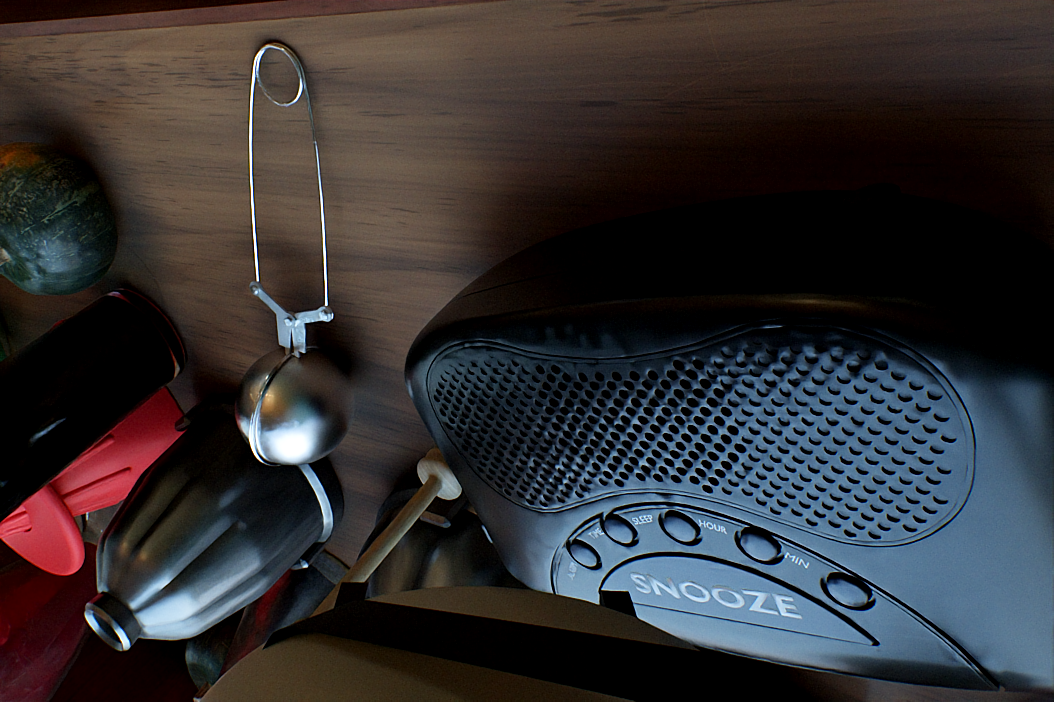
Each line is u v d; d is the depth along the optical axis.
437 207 0.325
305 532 0.458
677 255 0.234
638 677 0.067
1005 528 0.196
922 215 0.209
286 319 0.375
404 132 0.315
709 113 0.249
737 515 0.231
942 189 0.227
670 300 0.217
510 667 0.074
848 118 0.230
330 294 0.387
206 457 0.443
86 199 0.419
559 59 0.266
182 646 0.734
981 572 0.203
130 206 0.439
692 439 0.227
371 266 0.362
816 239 0.214
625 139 0.268
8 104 0.451
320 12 0.308
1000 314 0.183
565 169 0.285
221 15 0.335
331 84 0.322
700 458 0.229
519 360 0.251
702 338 0.213
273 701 0.093
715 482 0.231
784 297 0.200
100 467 0.508
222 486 0.431
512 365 0.253
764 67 0.235
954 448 0.192
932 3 0.208
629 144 0.268
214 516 0.425
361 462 0.444
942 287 0.188
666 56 0.247
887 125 0.226
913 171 0.228
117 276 0.482
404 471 0.427
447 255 0.335
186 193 0.407
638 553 0.260
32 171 0.411
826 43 0.224
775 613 0.241
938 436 0.192
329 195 0.354
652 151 0.265
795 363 0.202
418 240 0.339
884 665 0.232
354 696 0.089
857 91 0.226
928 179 0.227
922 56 0.214
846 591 0.223
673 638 0.107
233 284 0.425
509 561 0.308
